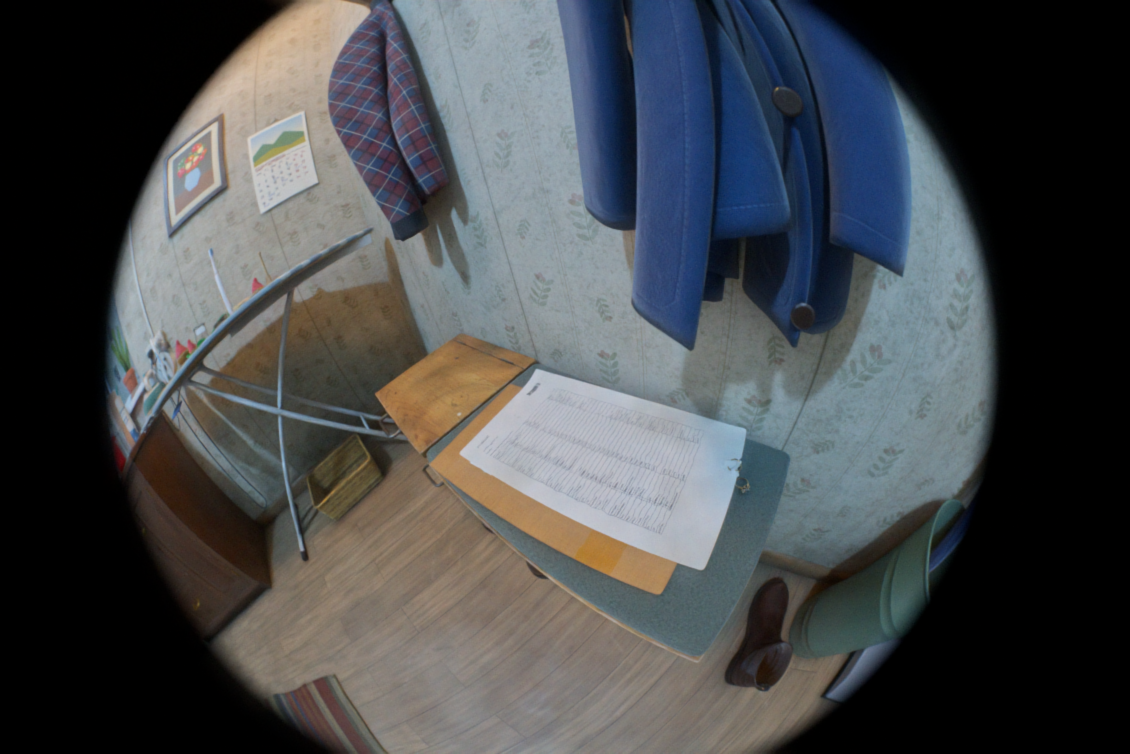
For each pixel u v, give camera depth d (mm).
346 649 384
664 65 81
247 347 706
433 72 320
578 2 66
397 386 684
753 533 238
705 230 118
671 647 172
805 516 341
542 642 466
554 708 296
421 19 212
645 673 343
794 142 74
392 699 268
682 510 293
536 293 537
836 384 230
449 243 640
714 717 162
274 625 341
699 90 76
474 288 680
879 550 189
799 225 107
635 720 229
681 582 226
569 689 342
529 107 295
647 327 411
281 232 706
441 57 284
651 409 439
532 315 585
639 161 143
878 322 156
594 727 231
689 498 303
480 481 397
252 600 389
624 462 374
